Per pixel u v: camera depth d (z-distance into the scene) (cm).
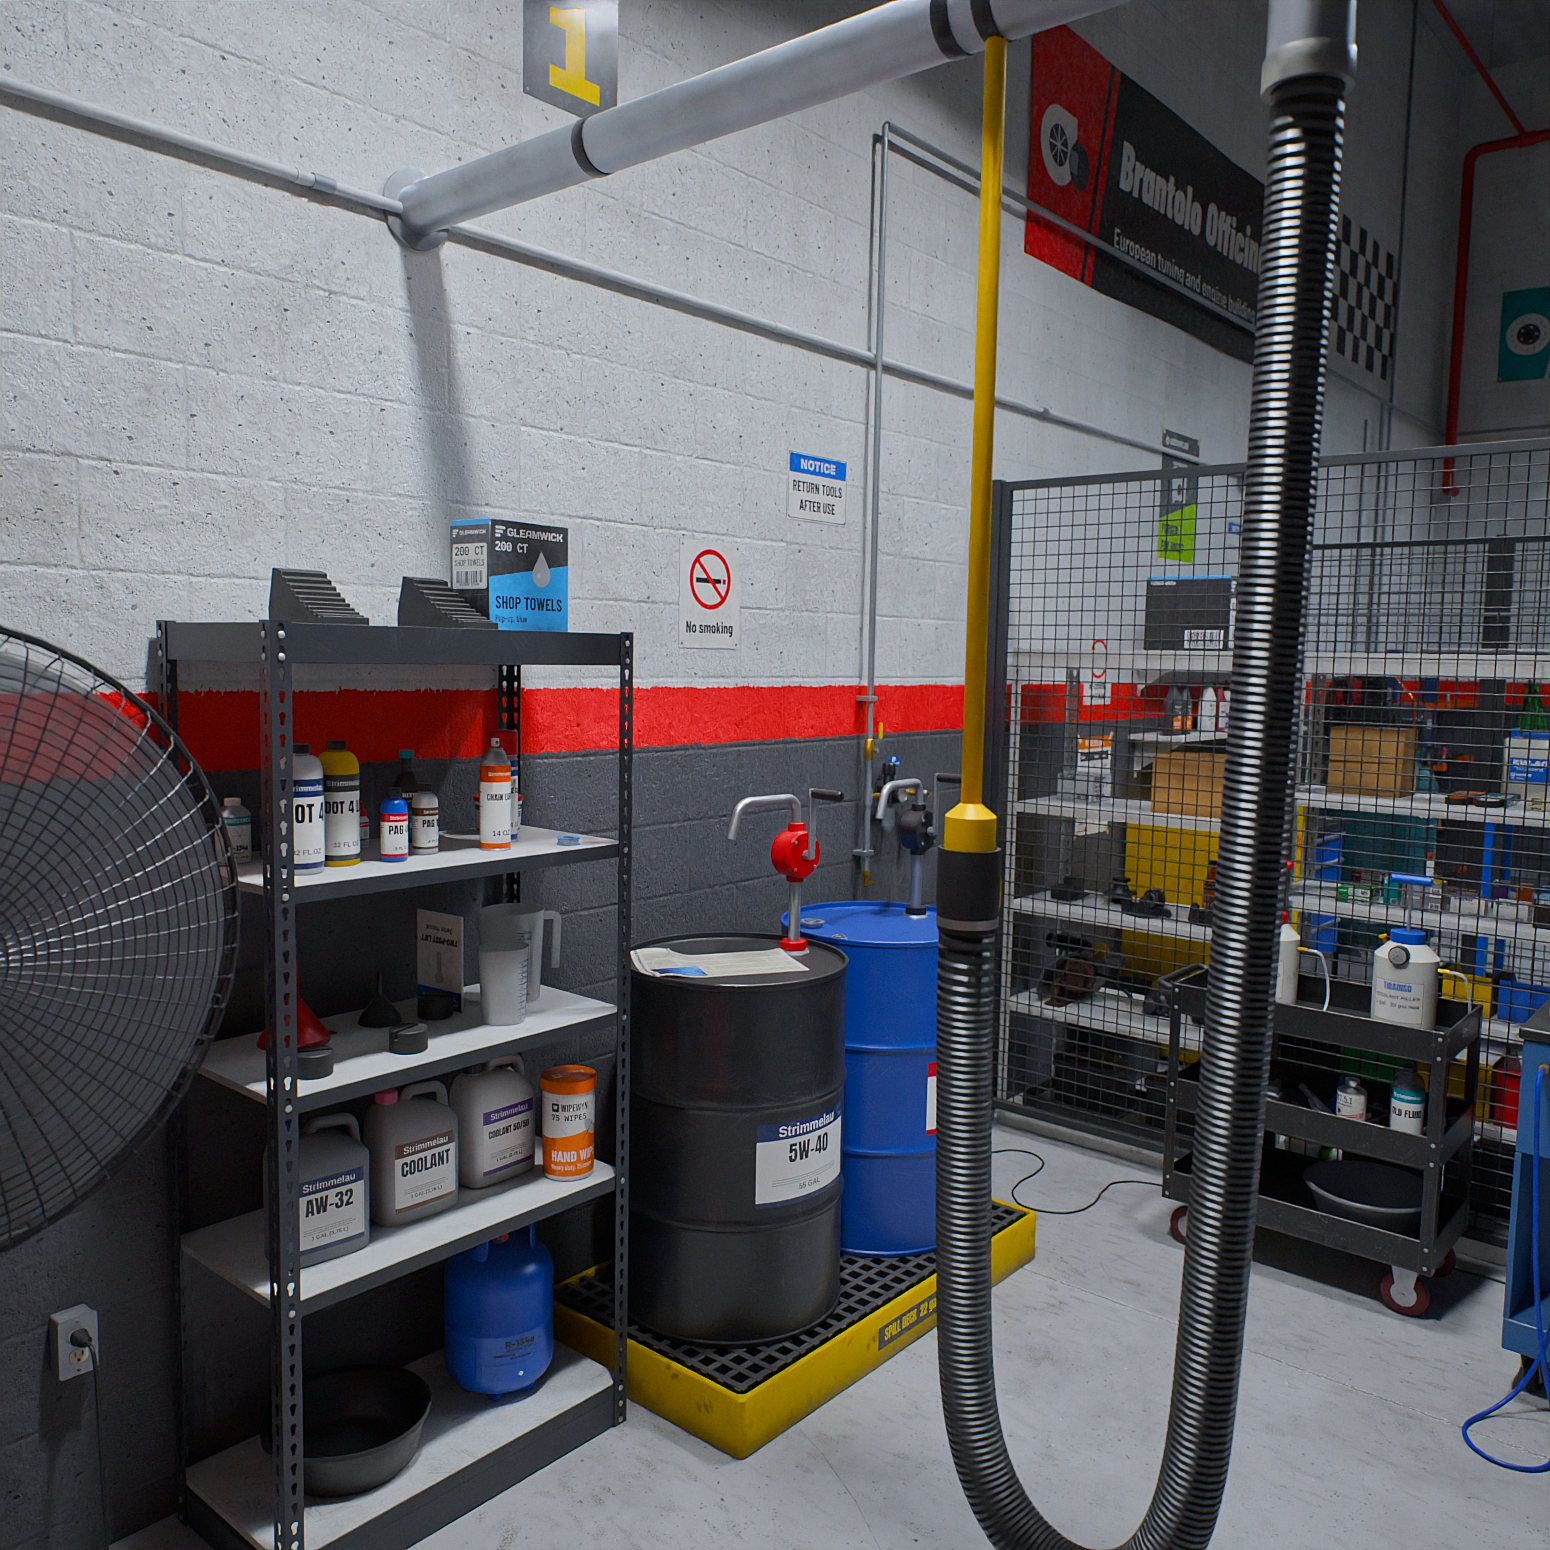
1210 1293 176.9
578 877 337.7
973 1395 204.5
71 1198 246.2
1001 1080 496.9
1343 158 740.1
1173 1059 391.3
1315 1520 271.1
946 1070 202.8
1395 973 367.5
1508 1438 301.3
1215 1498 180.8
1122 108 532.3
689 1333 307.6
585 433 328.5
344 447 277.9
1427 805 398.2
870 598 419.7
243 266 258.2
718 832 377.8
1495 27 843.7
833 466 405.8
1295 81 160.6
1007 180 470.8
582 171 248.2
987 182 192.4
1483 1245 390.7
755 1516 268.9
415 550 293.1
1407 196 837.2
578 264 319.4
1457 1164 412.0
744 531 376.8
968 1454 204.4
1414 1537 266.4
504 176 259.0
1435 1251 349.4
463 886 310.1
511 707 314.0
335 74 270.1
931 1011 351.1
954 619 465.5
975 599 197.8
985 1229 204.3
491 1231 267.3
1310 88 159.8
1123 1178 448.4
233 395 258.6
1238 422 651.4
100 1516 254.8
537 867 269.5
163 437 248.8
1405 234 839.9
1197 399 611.6
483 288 301.9
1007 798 503.6
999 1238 369.2
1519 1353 315.5
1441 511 939.2
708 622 367.8
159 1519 264.1
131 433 244.2
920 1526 266.8
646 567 348.1
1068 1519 269.9
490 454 306.8
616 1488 277.1
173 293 248.2
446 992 286.4
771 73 213.2
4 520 228.9
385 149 280.1
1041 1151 471.5
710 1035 300.1
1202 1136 176.8
